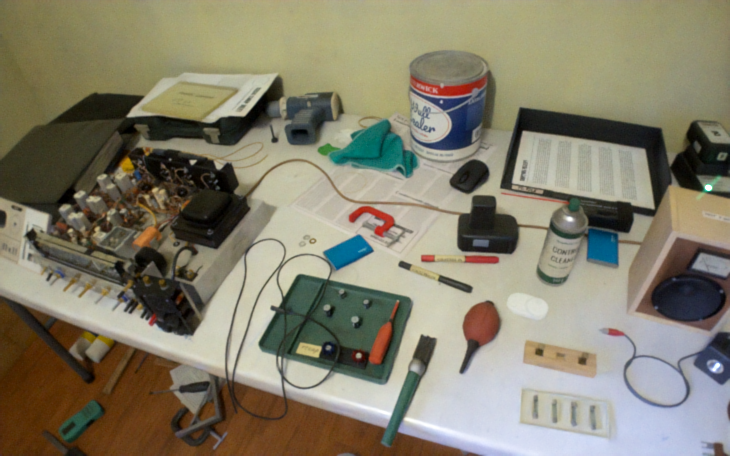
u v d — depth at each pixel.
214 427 1.328
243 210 0.808
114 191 0.852
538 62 0.945
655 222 0.620
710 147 0.779
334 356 0.635
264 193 0.948
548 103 1.002
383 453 1.241
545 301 0.678
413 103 0.935
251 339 0.682
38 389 1.448
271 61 1.162
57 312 0.762
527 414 0.562
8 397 1.426
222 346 0.676
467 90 0.864
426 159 0.992
